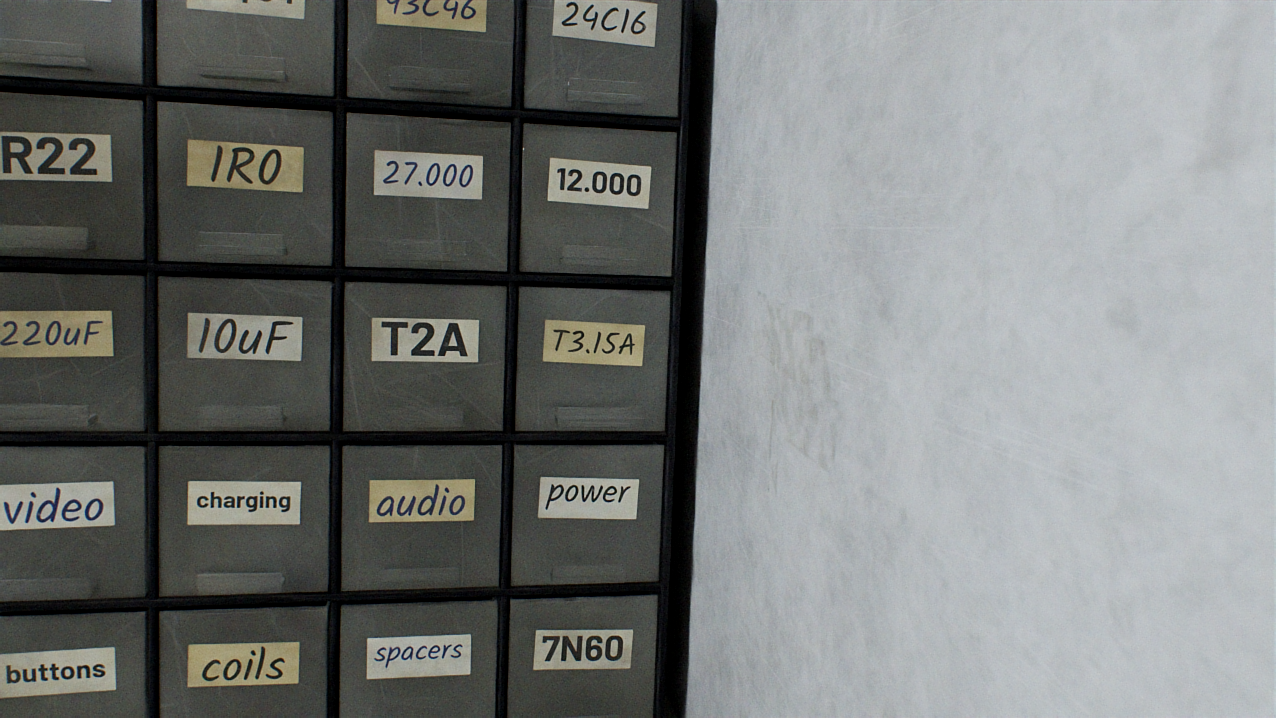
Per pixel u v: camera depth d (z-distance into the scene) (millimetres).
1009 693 216
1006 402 220
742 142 425
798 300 353
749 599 402
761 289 395
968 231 237
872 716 285
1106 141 188
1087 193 193
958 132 243
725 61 455
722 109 458
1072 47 199
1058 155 203
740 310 423
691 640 494
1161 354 172
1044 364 206
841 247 315
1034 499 208
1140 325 177
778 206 376
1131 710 178
